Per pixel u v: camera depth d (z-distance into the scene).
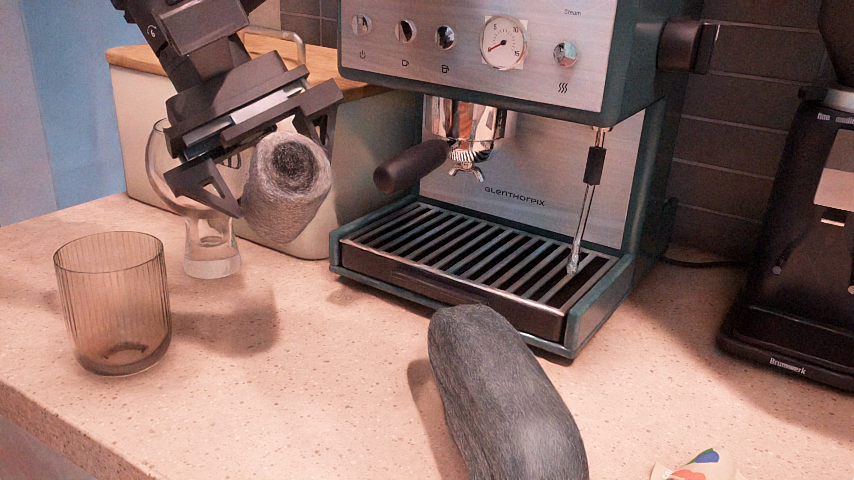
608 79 0.508
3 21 1.711
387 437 0.507
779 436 0.531
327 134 0.507
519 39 0.531
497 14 0.536
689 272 0.785
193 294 0.684
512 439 0.391
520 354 0.453
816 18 0.703
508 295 0.607
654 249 0.752
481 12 0.543
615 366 0.606
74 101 2.191
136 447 0.486
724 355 0.631
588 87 0.516
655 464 0.486
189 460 0.477
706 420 0.544
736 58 0.753
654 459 0.500
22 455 0.643
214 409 0.527
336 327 0.641
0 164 1.790
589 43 0.505
